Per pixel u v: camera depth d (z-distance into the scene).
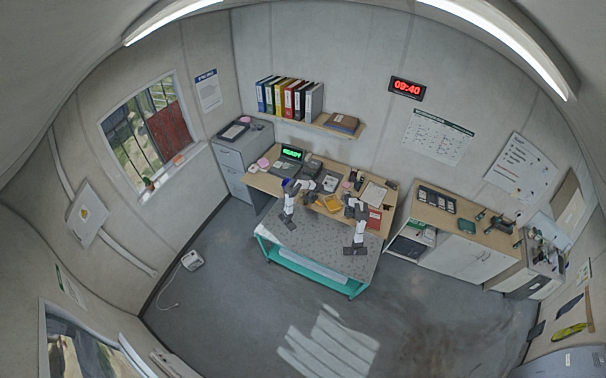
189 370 1.072
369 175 2.196
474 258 1.678
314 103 1.647
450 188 1.868
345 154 2.190
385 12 1.040
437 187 1.925
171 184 1.715
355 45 1.331
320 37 1.381
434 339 1.636
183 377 0.860
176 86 1.355
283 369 1.453
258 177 2.078
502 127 1.187
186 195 1.964
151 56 0.955
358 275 1.440
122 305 1.179
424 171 1.888
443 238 1.767
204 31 1.286
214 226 2.456
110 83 0.707
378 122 1.752
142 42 0.784
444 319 1.784
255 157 2.213
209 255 2.187
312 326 1.779
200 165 2.030
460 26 0.651
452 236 1.619
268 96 1.697
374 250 1.584
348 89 1.643
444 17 0.597
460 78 1.142
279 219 1.729
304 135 2.240
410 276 2.167
